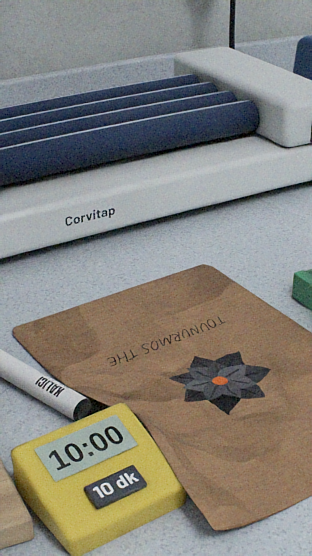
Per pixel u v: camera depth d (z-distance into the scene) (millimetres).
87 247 692
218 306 610
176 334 579
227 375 538
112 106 769
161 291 628
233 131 762
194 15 1005
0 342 573
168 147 738
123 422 454
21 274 654
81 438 441
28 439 486
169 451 448
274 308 606
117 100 775
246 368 544
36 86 914
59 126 718
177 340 573
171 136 729
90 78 943
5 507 414
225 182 734
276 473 458
